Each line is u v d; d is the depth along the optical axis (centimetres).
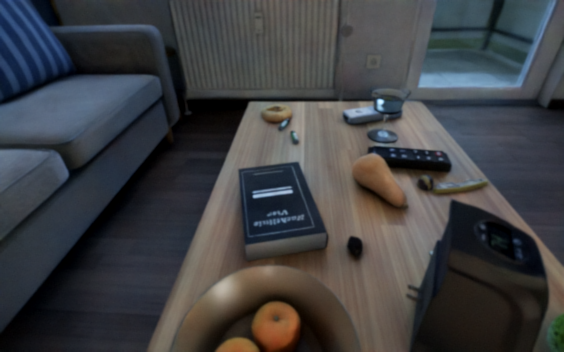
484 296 25.0
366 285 40.2
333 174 61.8
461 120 171.8
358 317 36.5
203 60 169.6
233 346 29.6
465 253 24.3
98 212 96.1
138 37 124.8
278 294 36.0
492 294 24.5
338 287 40.0
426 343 31.3
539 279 23.2
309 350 32.7
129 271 91.9
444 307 27.7
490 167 132.0
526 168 130.5
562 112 176.5
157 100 135.9
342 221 50.3
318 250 45.4
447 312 27.8
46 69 112.6
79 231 88.0
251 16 154.7
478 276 23.9
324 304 33.1
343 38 169.6
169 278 89.3
